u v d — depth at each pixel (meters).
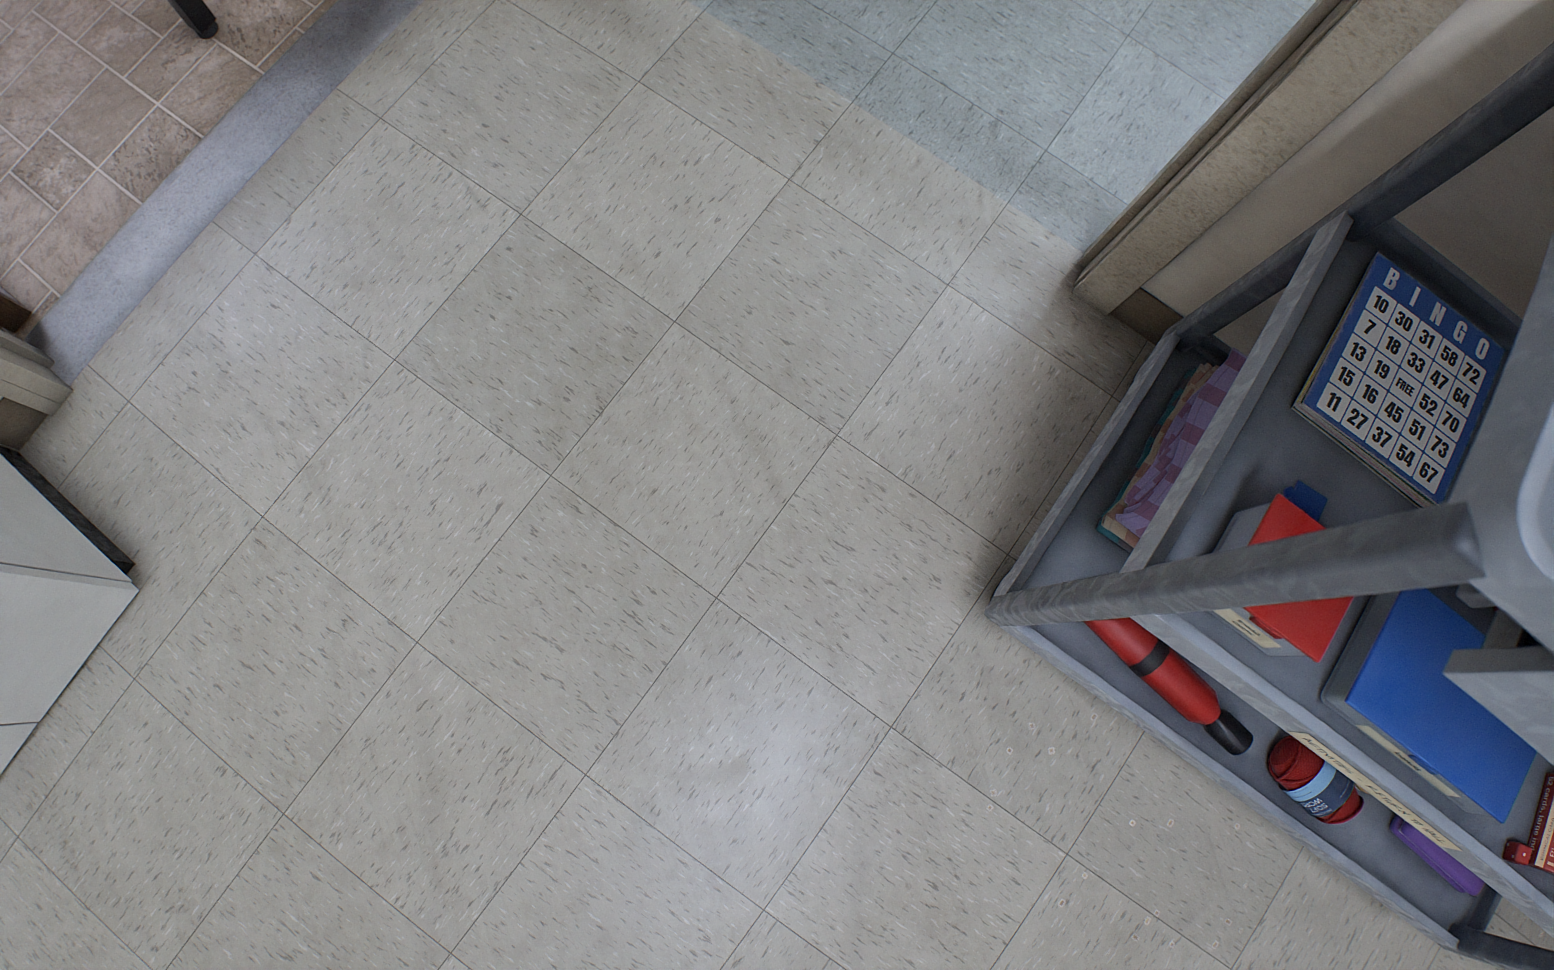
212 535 1.250
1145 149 1.404
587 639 1.228
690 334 1.324
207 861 1.154
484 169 1.378
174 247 1.340
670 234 1.358
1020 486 1.282
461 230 1.355
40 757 1.177
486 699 1.208
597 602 1.238
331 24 1.429
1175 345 1.143
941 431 1.298
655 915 1.152
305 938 1.136
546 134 1.392
